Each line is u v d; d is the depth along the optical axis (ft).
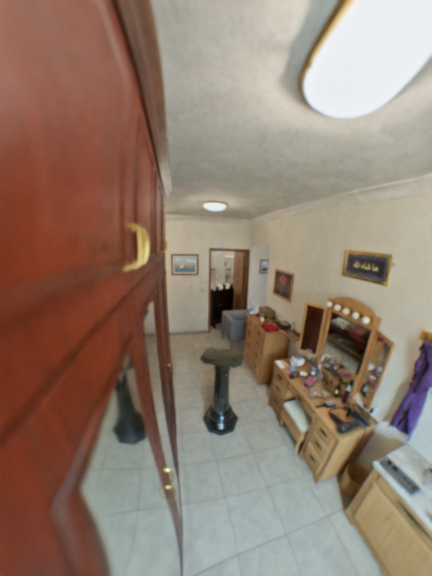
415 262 4.053
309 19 1.261
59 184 0.475
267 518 4.318
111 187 0.958
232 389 10.151
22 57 0.353
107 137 0.786
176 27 1.309
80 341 0.695
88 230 0.725
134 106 1.237
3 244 0.316
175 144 3.473
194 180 5.867
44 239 0.444
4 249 0.319
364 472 4.837
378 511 3.454
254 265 15.850
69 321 0.621
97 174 0.750
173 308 15.602
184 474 5.641
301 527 4.079
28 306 0.377
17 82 0.333
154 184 3.004
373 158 3.180
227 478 5.591
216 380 7.227
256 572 3.434
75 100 0.490
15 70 0.334
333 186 5.411
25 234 0.369
